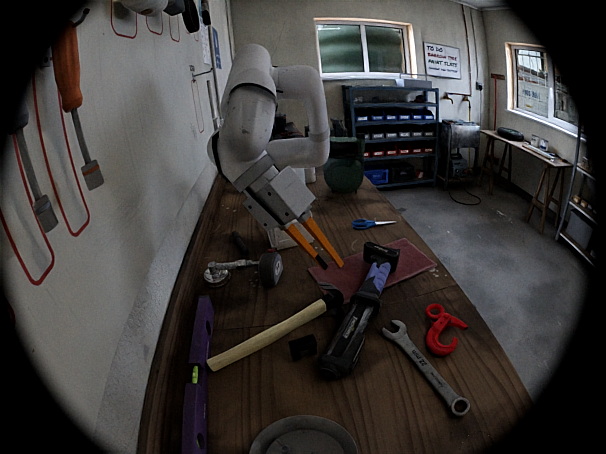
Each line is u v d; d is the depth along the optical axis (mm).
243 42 2429
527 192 2573
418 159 3279
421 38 2513
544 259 1661
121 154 349
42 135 169
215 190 1052
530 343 1075
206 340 478
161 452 258
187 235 722
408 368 405
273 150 697
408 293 569
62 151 207
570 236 1633
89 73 240
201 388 378
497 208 2527
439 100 2915
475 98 2910
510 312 1346
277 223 465
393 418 326
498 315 1362
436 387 349
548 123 1935
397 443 283
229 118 373
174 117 601
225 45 1786
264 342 461
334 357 414
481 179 2987
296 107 2847
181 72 653
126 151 365
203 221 829
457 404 312
